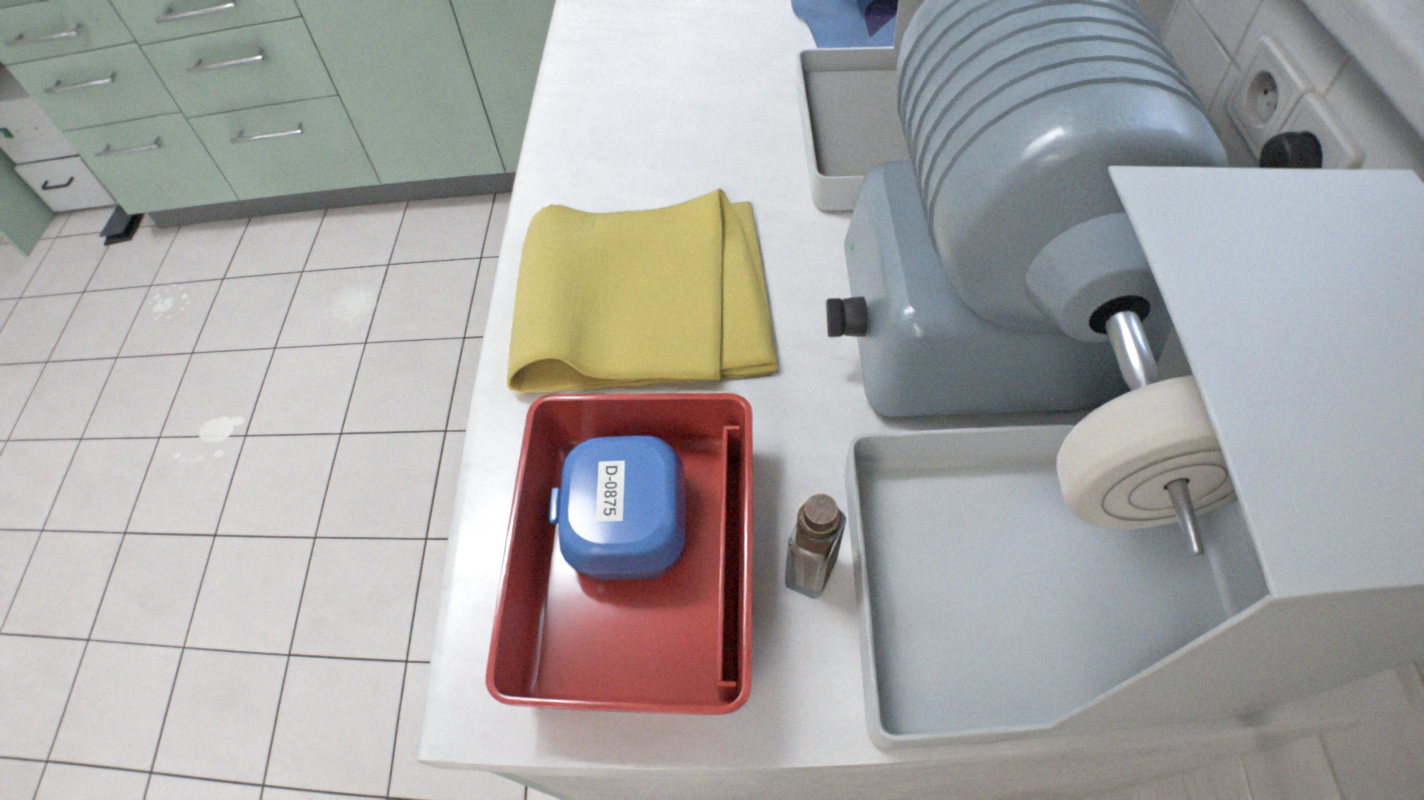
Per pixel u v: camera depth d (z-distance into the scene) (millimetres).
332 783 1256
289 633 1415
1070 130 339
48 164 2012
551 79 799
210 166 1845
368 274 1915
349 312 1851
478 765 447
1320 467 227
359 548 1506
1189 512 305
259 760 1282
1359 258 274
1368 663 301
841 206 652
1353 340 253
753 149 712
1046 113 348
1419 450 227
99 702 1350
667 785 517
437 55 1610
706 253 627
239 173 1869
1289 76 480
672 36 826
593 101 771
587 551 457
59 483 1642
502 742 446
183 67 1595
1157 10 498
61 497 1620
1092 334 383
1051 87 350
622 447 491
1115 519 344
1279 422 238
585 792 580
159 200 1934
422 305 1842
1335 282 268
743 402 502
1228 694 341
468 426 575
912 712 435
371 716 1321
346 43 1573
